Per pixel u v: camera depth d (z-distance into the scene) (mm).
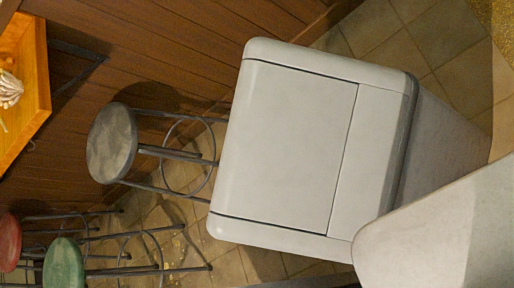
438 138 868
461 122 962
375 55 1491
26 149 1749
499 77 1214
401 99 714
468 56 1282
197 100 1808
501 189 324
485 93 1235
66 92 1522
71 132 1743
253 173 684
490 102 1222
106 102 1641
